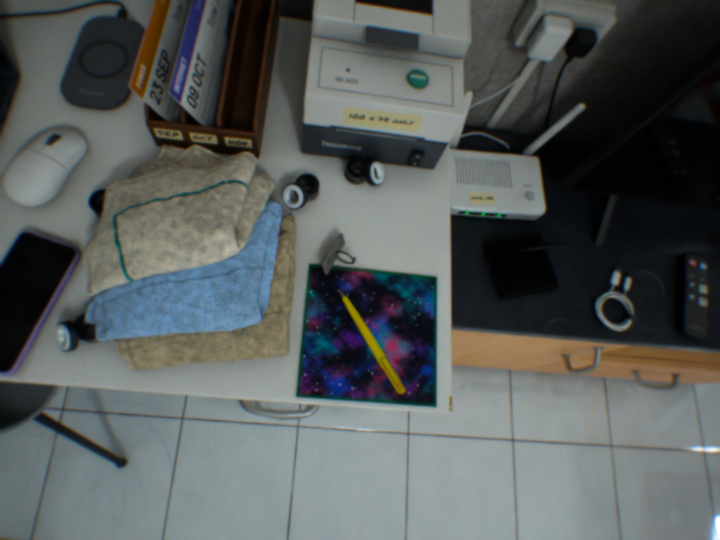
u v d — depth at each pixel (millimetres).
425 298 561
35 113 574
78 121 578
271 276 502
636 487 1267
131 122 588
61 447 1117
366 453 1205
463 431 1255
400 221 592
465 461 1231
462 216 836
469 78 816
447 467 1220
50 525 1063
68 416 1141
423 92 510
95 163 564
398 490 1186
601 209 843
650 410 1343
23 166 512
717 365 1088
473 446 1246
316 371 517
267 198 527
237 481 1145
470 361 1170
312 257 561
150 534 1084
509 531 1189
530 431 1278
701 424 1350
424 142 560
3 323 480
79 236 532
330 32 511
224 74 600
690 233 891
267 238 498
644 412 1339
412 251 581
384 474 1194
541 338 847
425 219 598
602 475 1265
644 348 1074
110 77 592
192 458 1148
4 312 484
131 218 458
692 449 1322
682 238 884
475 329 777
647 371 1150
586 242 853
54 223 533
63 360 488
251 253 480
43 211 536
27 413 704
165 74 549
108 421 1149
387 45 497
